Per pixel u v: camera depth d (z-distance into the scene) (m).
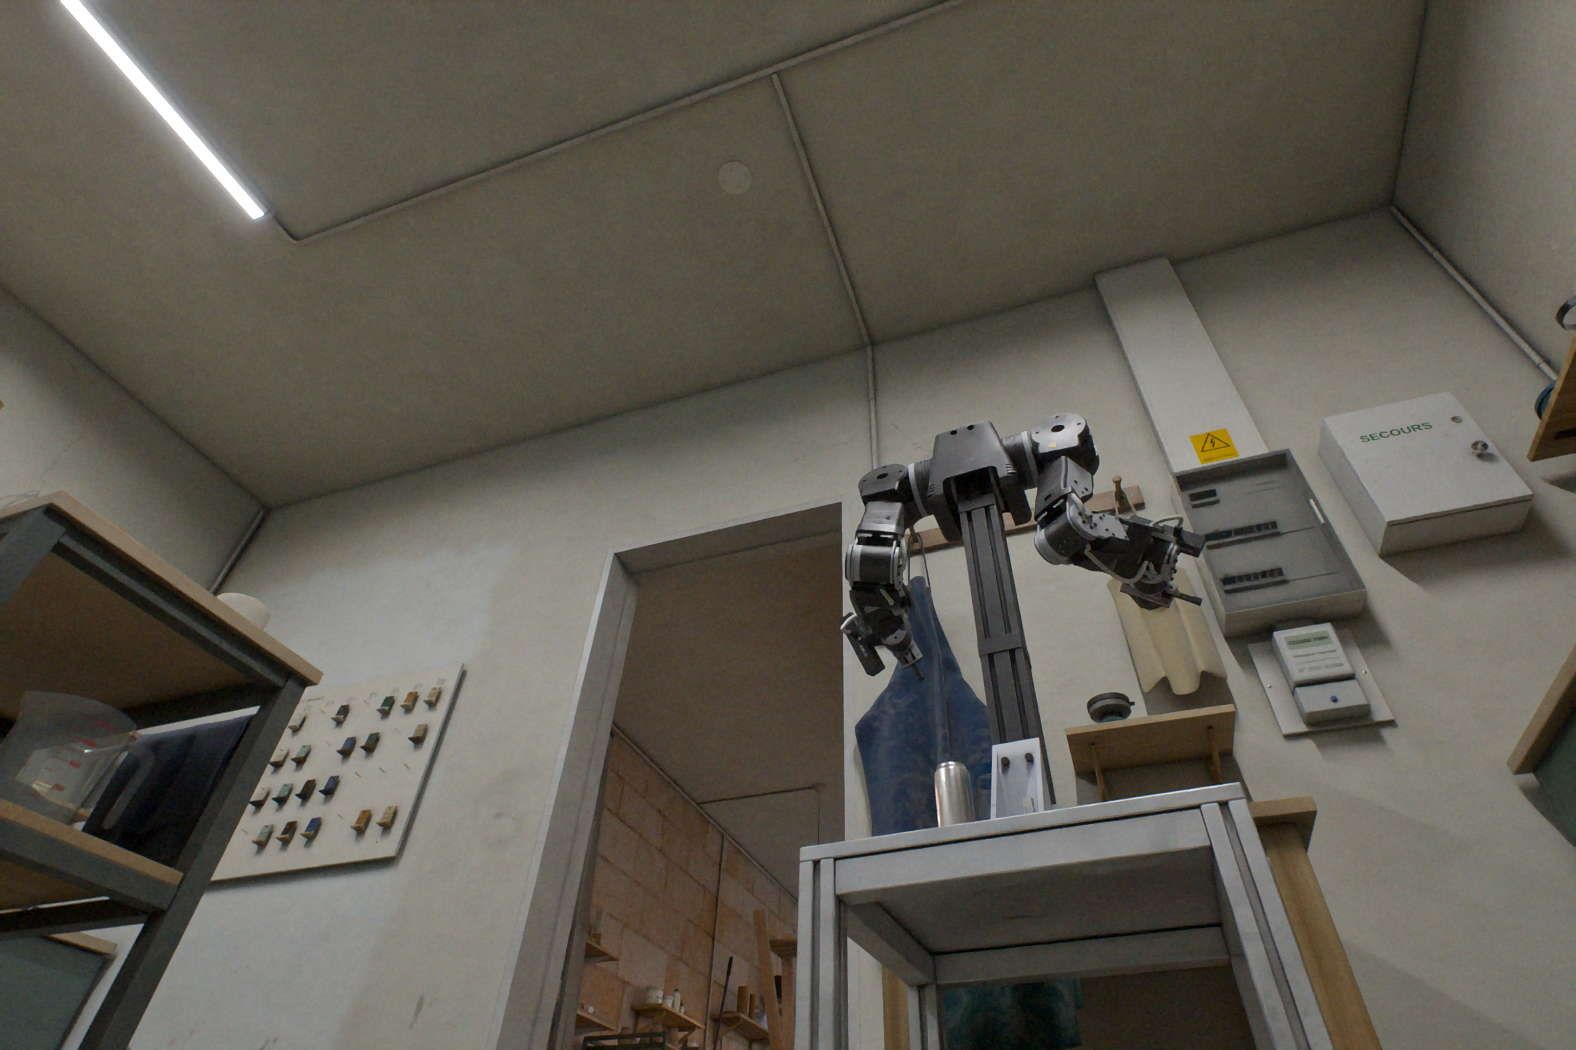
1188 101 2.606
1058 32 2.467
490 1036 1.968
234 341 3.320
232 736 1.383
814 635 5.746
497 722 2.626
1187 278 2.944
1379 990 1.490
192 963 2.396
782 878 9.200
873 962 1.798
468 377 3.439
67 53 2.543
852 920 0.913
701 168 2.782
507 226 2.943
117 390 3.476
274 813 2.645
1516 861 1.547
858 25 2.460
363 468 3.833
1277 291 2.752
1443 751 1.706
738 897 8.195
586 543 3.073
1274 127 2.661
